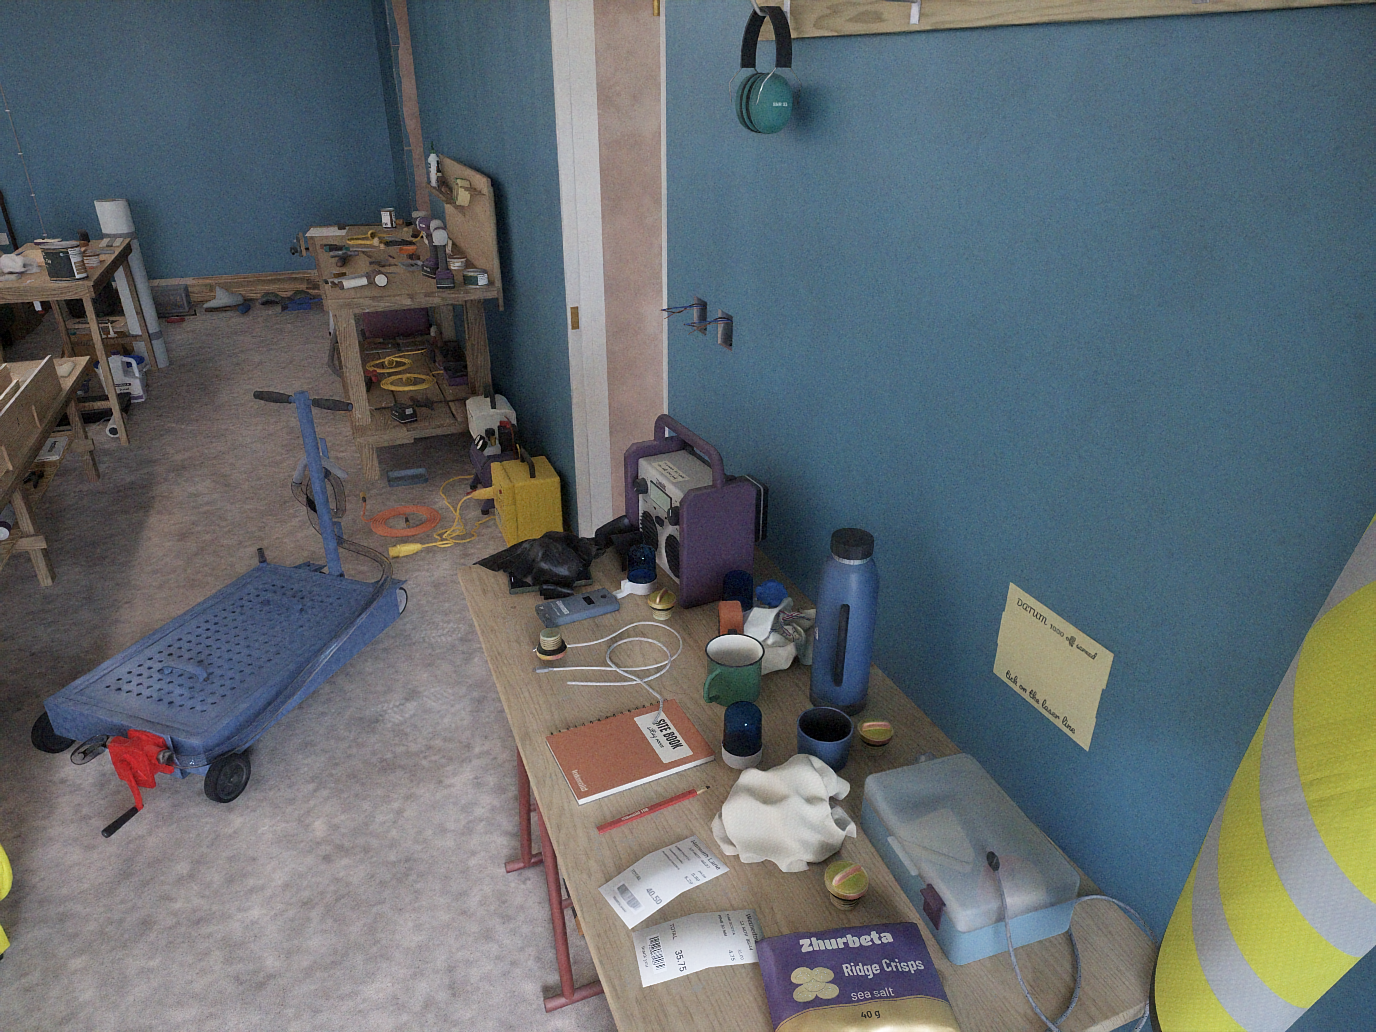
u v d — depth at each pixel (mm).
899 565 1455
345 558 3498
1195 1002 765
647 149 3046
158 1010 1812
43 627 3049
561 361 3356
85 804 2317
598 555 1800
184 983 1866
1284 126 779
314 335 6441
